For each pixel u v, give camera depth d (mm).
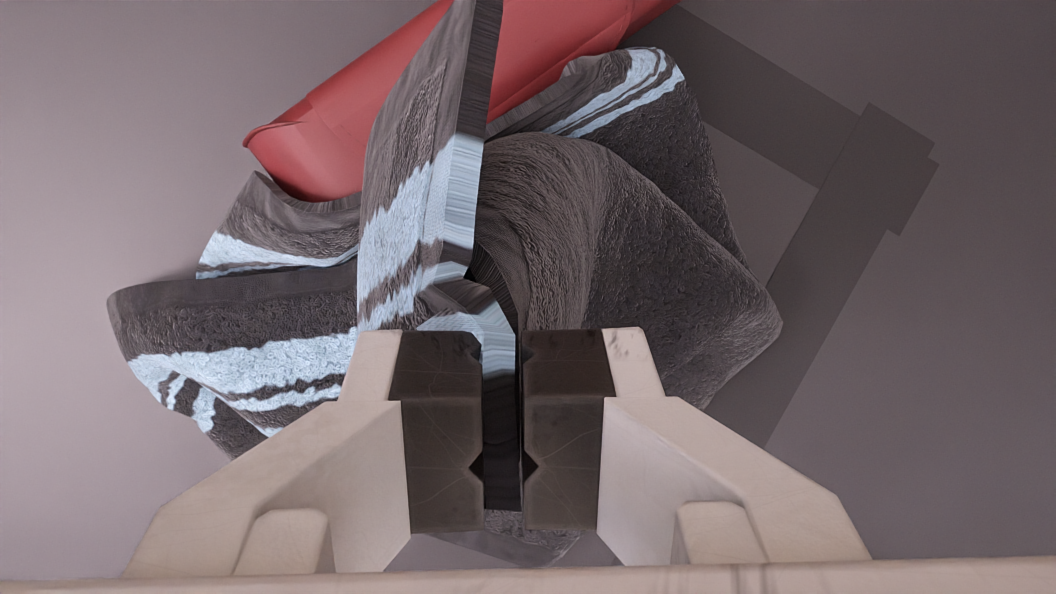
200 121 303
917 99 333
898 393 346
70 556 315
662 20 318
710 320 287
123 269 306
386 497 81
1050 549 362
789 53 325
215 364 272
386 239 131
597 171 243
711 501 65
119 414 311
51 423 309
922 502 353
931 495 353
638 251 283
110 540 316
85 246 304
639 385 83
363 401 79
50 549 314
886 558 354
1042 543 361
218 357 272
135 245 305
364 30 306
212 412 303
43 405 308
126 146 301
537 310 120
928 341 345
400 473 82
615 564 340
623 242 279
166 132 302
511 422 90
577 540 326
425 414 81
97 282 305
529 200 145
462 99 103
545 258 132
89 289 305
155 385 298
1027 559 51
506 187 146
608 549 339
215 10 300
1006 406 352
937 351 346
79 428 310
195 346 272
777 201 331
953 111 335
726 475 68
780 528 62
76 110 298
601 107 274
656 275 285
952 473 353
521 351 93
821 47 326
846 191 334
